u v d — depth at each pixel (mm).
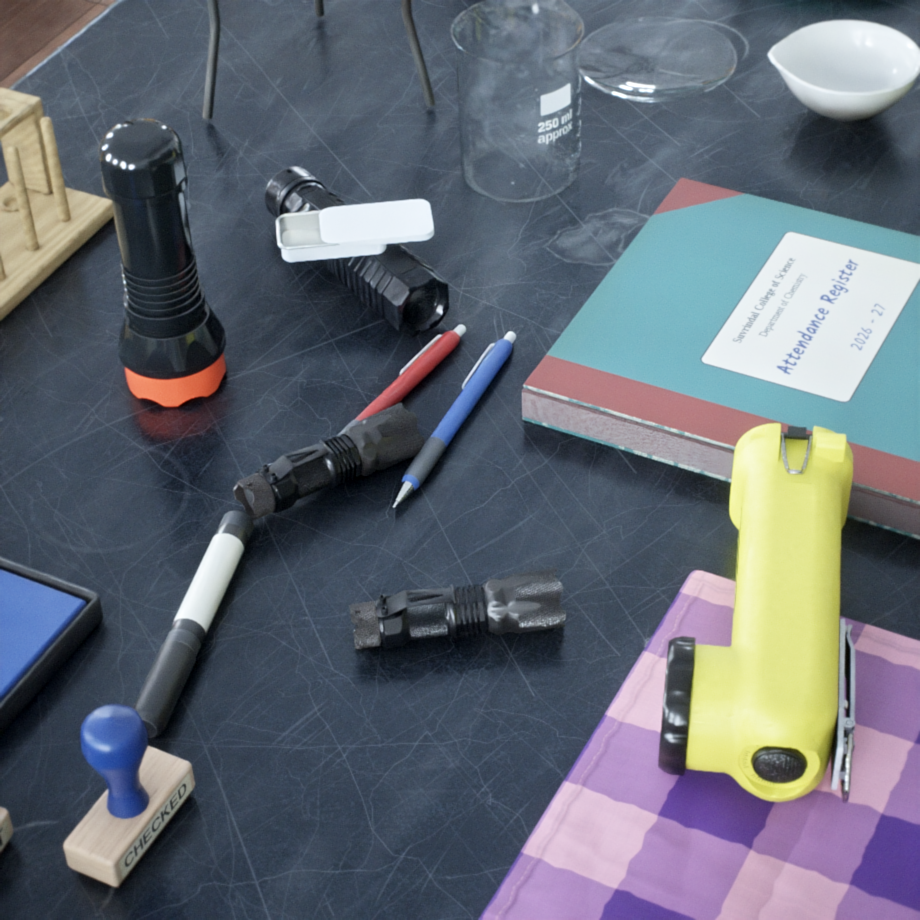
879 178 1227
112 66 1354
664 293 1115
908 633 955
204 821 889
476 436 1068
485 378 1090
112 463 1063
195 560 1008
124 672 955
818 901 845
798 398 1047
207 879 866
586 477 1042
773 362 1069
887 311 1097
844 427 1029
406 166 1255
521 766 905
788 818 877
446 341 1112
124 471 1058
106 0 3068
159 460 1063
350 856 872
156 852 877
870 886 850
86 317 1155
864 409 1039
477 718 926
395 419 1039
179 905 857
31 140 1206
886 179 1225
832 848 865
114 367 1121
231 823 887
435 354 1105
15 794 904
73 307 1162
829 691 859
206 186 1247
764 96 1298
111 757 835
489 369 1094
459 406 1071
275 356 1123
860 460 1011
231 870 869
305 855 873
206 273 1181
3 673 938
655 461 1049
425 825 883
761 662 866
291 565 1003
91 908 857
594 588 984
